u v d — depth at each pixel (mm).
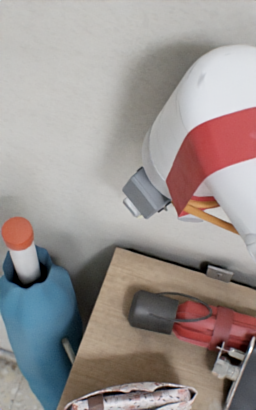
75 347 1022
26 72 613
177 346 810
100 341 811
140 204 548
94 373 794
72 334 967
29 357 998
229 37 491
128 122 631
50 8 526
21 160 770
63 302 863
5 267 805
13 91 648
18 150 751
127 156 687
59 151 723
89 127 661
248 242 410
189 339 784
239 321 776
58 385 1145
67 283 881
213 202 481
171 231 808
